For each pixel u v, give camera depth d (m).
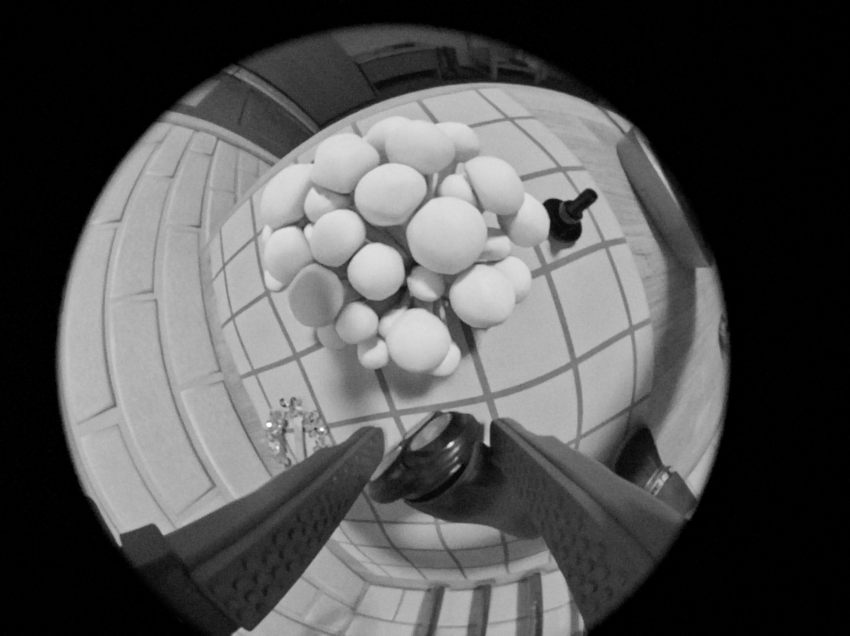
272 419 0.156
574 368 0.095
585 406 0.096
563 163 0.061
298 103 0.500
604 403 0.091
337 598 0.170
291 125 0.458
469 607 0.135
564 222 0.069
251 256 0.142
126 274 0.067
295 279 0.050
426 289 0.052
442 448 0.067
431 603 0.150
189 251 0.157
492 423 0.085
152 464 0.077
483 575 0.156
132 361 0.083
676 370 0.054
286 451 0.177
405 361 0.053
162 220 0.102
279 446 0.163
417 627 0.119
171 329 0.135
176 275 0.141
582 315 0.088
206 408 0.161
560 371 0.099
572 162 0.057
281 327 0.146
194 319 0.167
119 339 0.067
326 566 0.199
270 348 0.154
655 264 0.051
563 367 0.098
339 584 0.193
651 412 0.073
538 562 0.130
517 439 0.057
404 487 0.075
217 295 0.166
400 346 0.052
